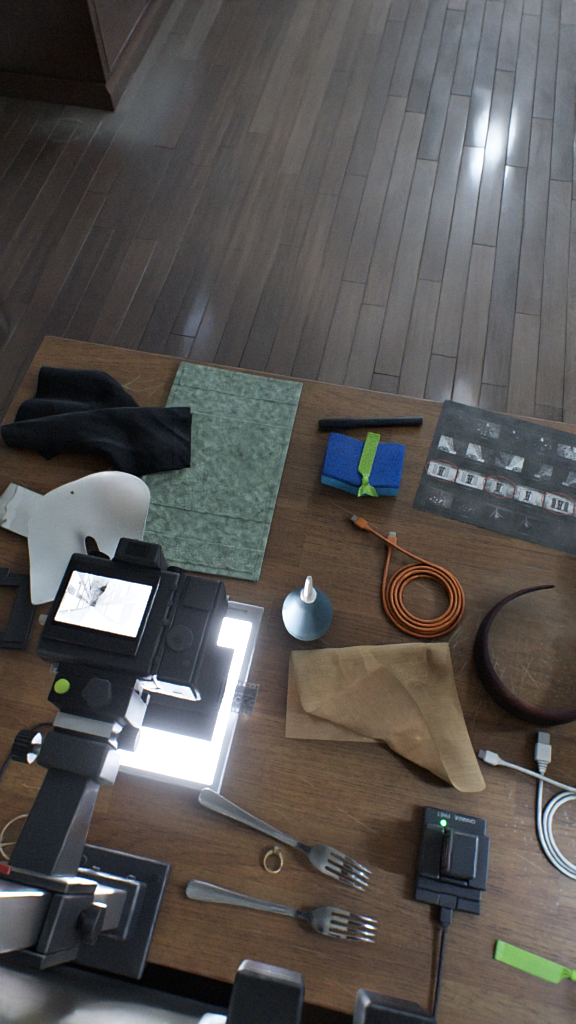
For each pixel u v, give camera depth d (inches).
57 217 88.04
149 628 21.77
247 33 106.87
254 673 31.74
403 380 75.99
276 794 29.37
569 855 28.27
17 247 85.59
